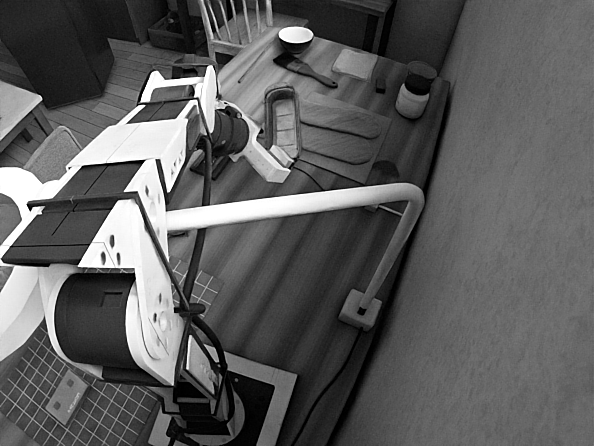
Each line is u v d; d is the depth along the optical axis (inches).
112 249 5.37
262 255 25.89
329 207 10.71
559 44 8.75
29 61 65.31
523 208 8.65
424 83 31.13
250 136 18.47
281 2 81.03
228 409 14.75
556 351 4.75
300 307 23.89
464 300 10.75
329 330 23.07
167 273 7.88
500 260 9.07
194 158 30.63
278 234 26.82
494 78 17.15
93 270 24.69
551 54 9.20
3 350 7.25
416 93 31.26
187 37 75.48
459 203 16.81
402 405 11.65
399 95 32.99
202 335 22.69
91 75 74.61
